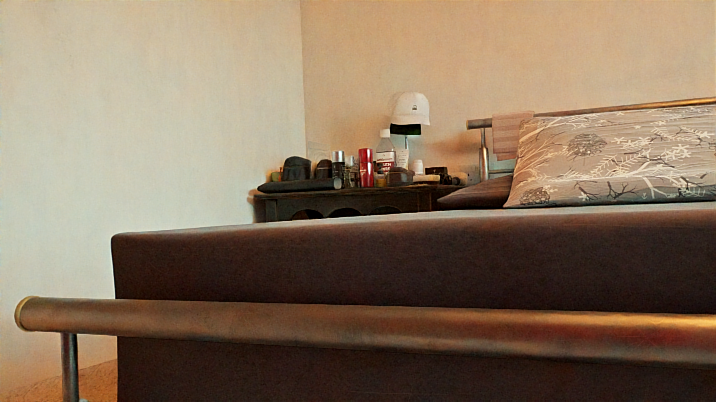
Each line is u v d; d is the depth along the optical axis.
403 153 2.493
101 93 1.855
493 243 0.527
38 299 0.709
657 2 2.349
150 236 0.693
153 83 2.053
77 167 1.766
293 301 0.607
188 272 0.664
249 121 2.540
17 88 1.608
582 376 0.502
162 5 2.108
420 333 0.516
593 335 0.463
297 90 2.902
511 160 2.568
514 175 1.930
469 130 2.637
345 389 0.585
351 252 0.579
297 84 2.904
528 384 0.519
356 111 2.844
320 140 2.918
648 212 0.489
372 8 2.811
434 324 0.513
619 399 0.490
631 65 2.386
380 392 0.570
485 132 2.610
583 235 0.498
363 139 2.831
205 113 2.289
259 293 0.623
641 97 2.372
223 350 0.645
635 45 2.380
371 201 2.310
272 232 0.623
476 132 2.625
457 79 2.657
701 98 2.184
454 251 0.541
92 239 1.802
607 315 0.469
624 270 0.486
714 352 0.431
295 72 2.892
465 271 0.537
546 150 1.911
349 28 2.857
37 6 1.671
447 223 0.549
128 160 1.940
